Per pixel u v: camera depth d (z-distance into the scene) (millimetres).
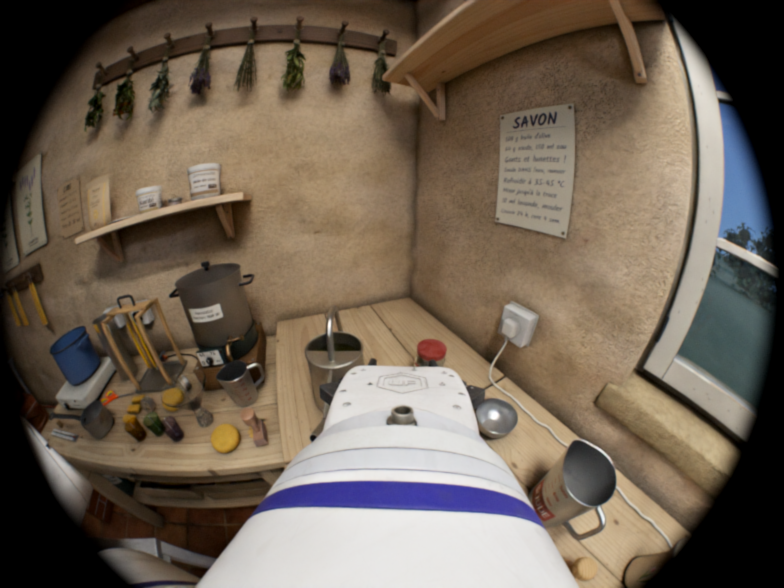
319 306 921
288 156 650
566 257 379
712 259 110
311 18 423
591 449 204
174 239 555
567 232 365
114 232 397
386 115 728
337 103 637
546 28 185
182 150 469
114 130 275
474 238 644
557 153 333
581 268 352
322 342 506
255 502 573
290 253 783
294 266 812
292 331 770
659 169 154
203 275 483
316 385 434
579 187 315
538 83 302
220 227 627
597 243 310
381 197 859
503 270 563
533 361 486
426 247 907
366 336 762
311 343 474
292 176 689
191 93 394
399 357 661
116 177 356
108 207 328
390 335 769
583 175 299
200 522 465
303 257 810
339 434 63
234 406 492
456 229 714
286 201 711
